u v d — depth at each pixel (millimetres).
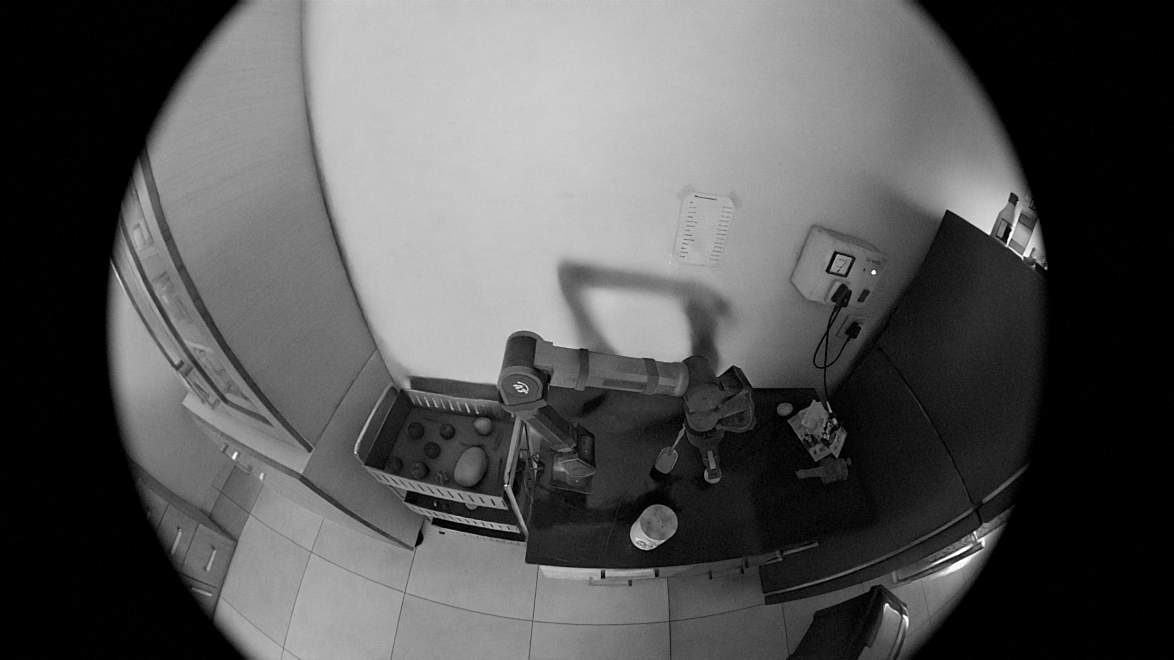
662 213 587
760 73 381
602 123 481
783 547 505
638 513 605
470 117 475
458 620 863
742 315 736
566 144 510
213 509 807
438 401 920
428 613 860
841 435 640
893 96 319
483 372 922
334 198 565
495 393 986
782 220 565
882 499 535
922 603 538
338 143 481
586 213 598
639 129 484
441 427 875
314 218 545
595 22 359
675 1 318
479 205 592
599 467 697
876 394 664
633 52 392
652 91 436
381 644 679
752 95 412
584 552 532
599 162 530
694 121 463
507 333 814
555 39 382
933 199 432
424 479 766
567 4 337
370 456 704
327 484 597
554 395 868
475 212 602
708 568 829
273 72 279
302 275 537
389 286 730
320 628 627
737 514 588
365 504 752
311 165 490
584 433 601
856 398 751
